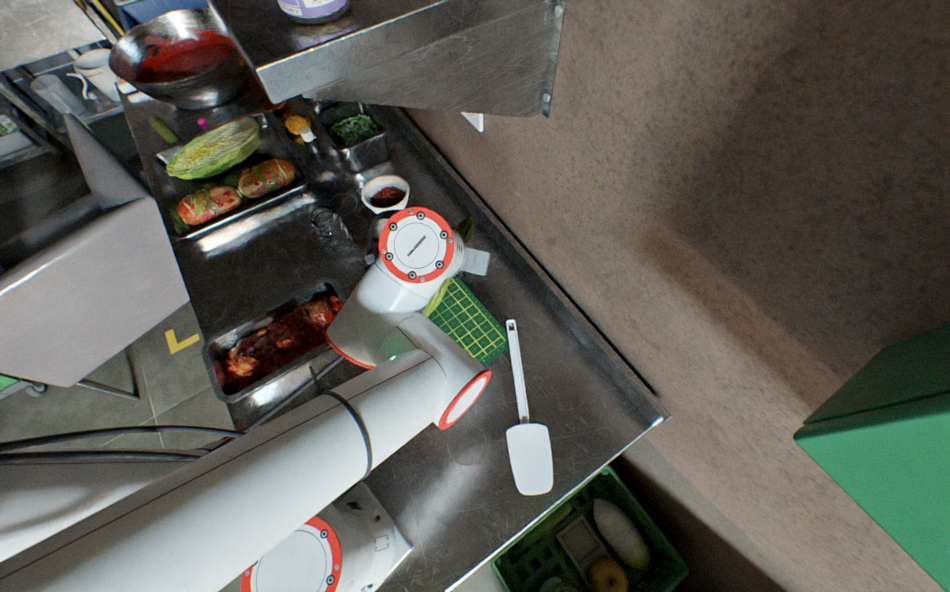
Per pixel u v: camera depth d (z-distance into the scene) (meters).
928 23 0.227
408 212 0.389
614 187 0.529
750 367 0.487
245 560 0.223
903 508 0.252
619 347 0.753
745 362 0.490
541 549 1.073
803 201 0.335
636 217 0.523
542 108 0.569
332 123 1.046
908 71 0.243
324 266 0.910
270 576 0.438
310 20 0.336
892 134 0.265
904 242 0.290
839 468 0.279
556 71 0.508
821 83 0.283
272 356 0.778
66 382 1.354
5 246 1.463
